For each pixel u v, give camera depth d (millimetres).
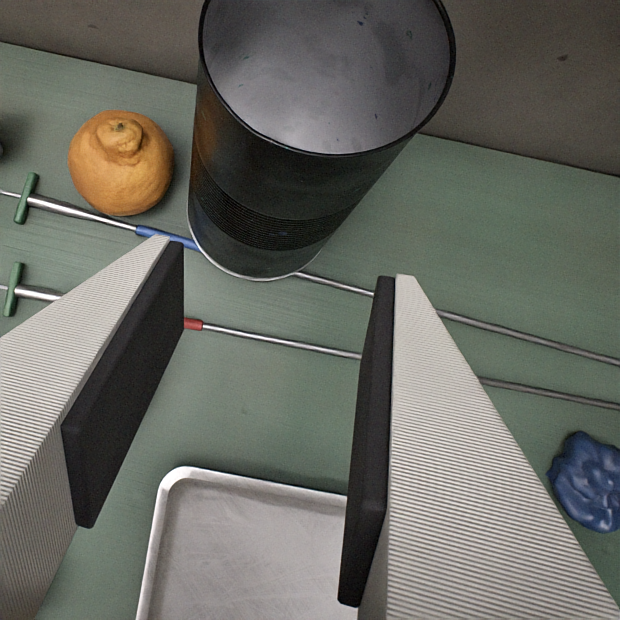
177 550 397
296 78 363
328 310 428
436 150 448
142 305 70
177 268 79
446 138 454
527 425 409
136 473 410
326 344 423
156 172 395
